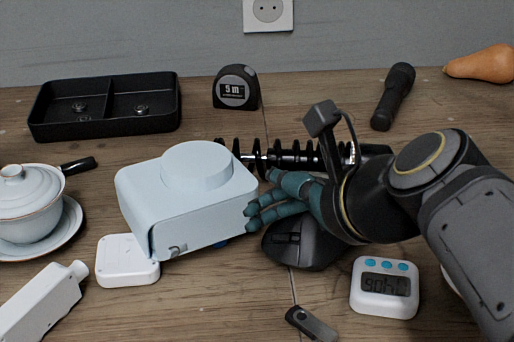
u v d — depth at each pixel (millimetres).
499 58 893
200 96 917
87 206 685
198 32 938
